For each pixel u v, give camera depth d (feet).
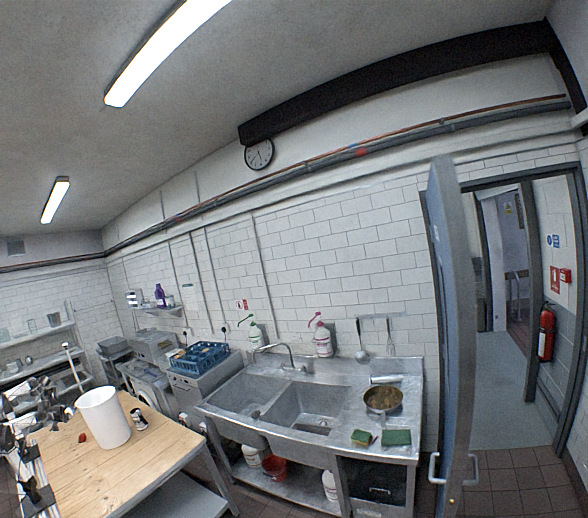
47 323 8.455
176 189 7.583
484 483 3.380
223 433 5.060
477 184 3.642
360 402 4.260
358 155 4.446
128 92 2.885
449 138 3.745
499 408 5.341
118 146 4.678
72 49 1.910
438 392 4.389
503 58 2.745
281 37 2.881
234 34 2.654
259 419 4.345
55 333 8.693
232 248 6.631
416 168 4.143
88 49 2.036
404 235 4.433
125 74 2.533
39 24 1.341
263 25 2.590
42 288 8.526
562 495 2.067
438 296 4.254
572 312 3.376
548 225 4.145
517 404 5.129
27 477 1.885
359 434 3.305
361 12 2.498
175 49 2.635
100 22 1.748
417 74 3.448
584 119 2.026
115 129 4.022
